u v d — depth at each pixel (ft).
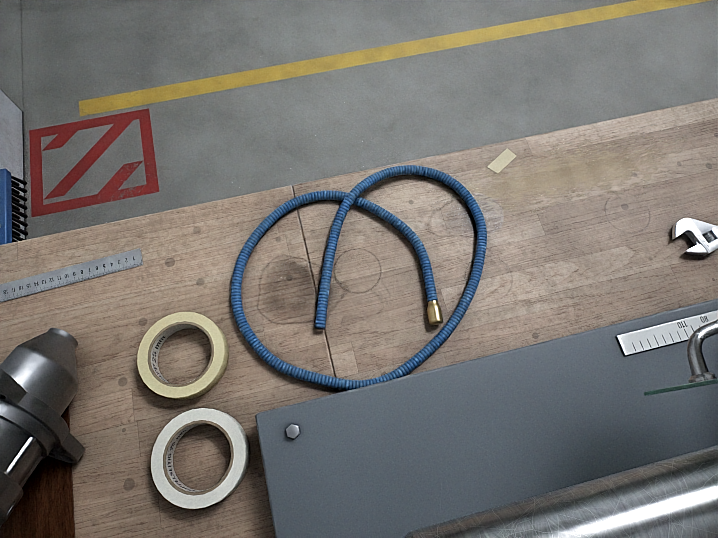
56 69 6.219
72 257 2.240
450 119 6.070
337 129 5.991
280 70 6.273
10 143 5.553
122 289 2.193
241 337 2.130
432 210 2.353
